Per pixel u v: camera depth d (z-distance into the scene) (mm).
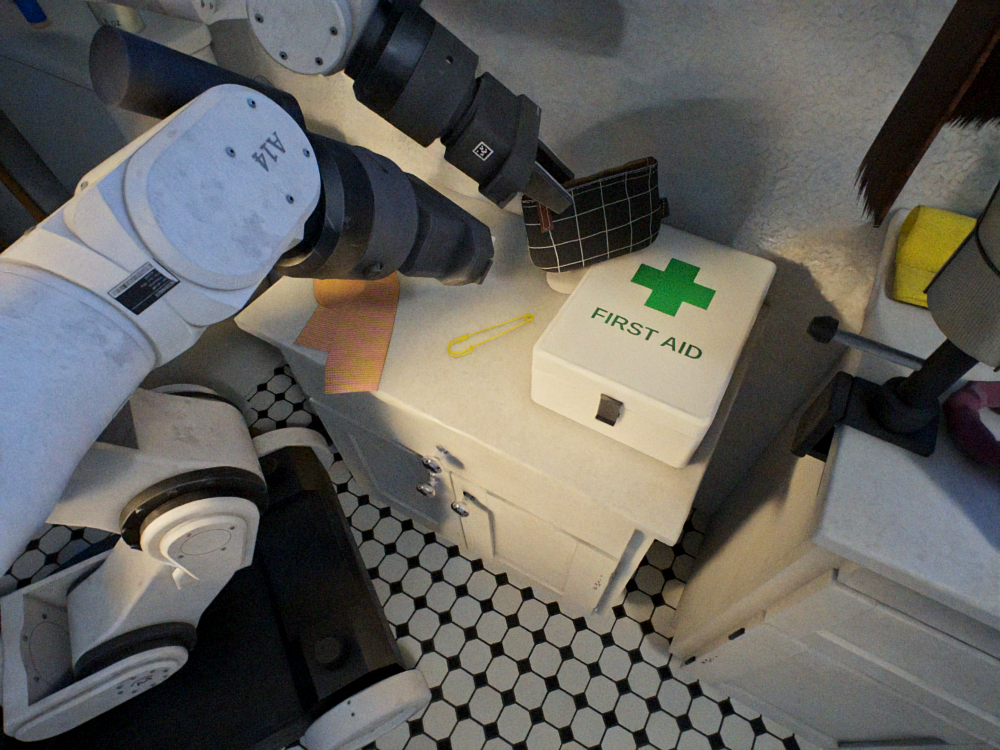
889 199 248
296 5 361
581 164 703
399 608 1078
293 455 1035
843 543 350
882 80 486
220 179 230
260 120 251
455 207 428
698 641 838
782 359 778
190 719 820
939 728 596
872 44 471
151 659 734
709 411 506
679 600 1096
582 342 551
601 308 578
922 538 351
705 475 1095
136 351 220
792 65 511
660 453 567
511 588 1104
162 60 255
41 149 990
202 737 807
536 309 705
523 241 781
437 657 1029
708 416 503
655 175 550
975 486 373
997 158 487
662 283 602
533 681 1009
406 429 715
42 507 191
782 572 551
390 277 727
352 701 812
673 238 646
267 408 1340
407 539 1158
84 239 199
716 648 764
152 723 816
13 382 182
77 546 1135
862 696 635
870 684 600
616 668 1024
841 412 395
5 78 851
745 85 543
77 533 1151
